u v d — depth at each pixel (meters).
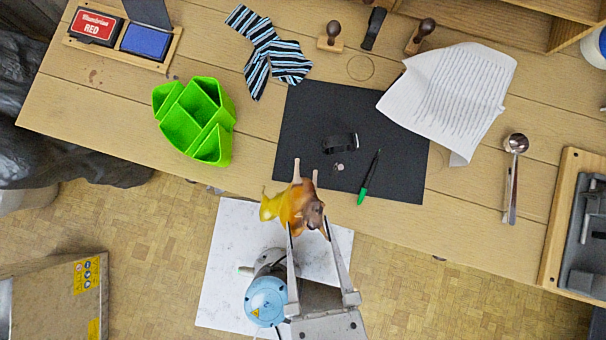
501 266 0.513
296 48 0.558
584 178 0.508
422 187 0.527
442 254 0.516
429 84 0.445
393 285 1.228
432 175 0.534
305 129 0.541
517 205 0.527
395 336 1.203
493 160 0.537
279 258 0.612
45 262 1.060
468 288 1.225
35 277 0.898
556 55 0.562
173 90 0.471
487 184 0.532
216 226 0.681
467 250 0.517
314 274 0.667
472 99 0.447
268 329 0.652
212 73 0.560
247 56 0.564
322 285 0.510
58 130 0.547
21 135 0.673
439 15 0.565
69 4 0.579
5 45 0.606
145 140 0.544
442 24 0.563
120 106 0.553
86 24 0.554
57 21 0.961
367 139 0.538
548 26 0.561
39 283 0.910
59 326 0.972
